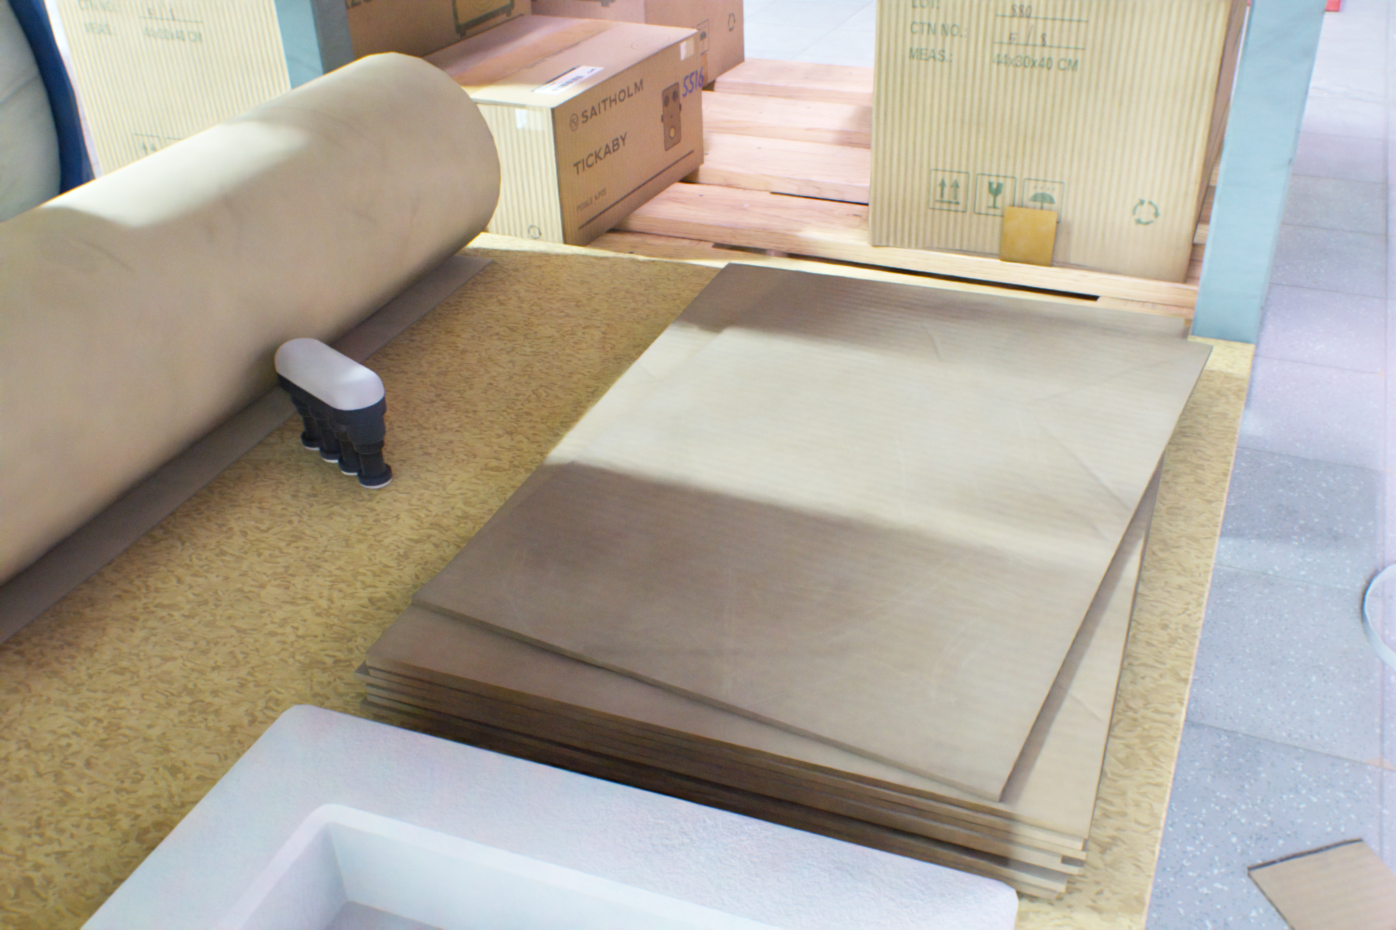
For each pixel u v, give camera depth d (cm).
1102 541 59.6
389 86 88.5
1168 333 78.1
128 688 58.9
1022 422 68.8
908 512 62.0
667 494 63.9
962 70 118.6
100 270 65.4
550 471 66.7
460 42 142.9
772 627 55.0
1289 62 75.8
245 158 76.4
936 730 49.5
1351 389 132.4
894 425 68.9
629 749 51.7
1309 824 84.3
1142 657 58.8
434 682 54.4
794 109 169.3
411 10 141.2
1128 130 115.7
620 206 136.8
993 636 54.1
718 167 151.2
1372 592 104.4
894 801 48.1
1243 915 78.4
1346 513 113.8
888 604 56.1
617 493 64.1
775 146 156.9
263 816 42.7
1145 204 118.3
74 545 68.4
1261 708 93.5
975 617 55.2
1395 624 101.0
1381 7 266.2
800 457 66.5
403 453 75.7
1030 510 61.9
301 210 76.8
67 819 52.3
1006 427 68.4
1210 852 82.5
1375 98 214.6
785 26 265.9
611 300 92.8
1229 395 78.9
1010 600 56.1
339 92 85.9
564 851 41.1
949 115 121.1
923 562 58.6
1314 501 115.6
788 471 65.4
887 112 123.0
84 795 53.4
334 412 69.9
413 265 87.7
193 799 53.0
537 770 44.1
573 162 126.5
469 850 41.5
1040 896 47.2
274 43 127.1
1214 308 84.6
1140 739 54.5
